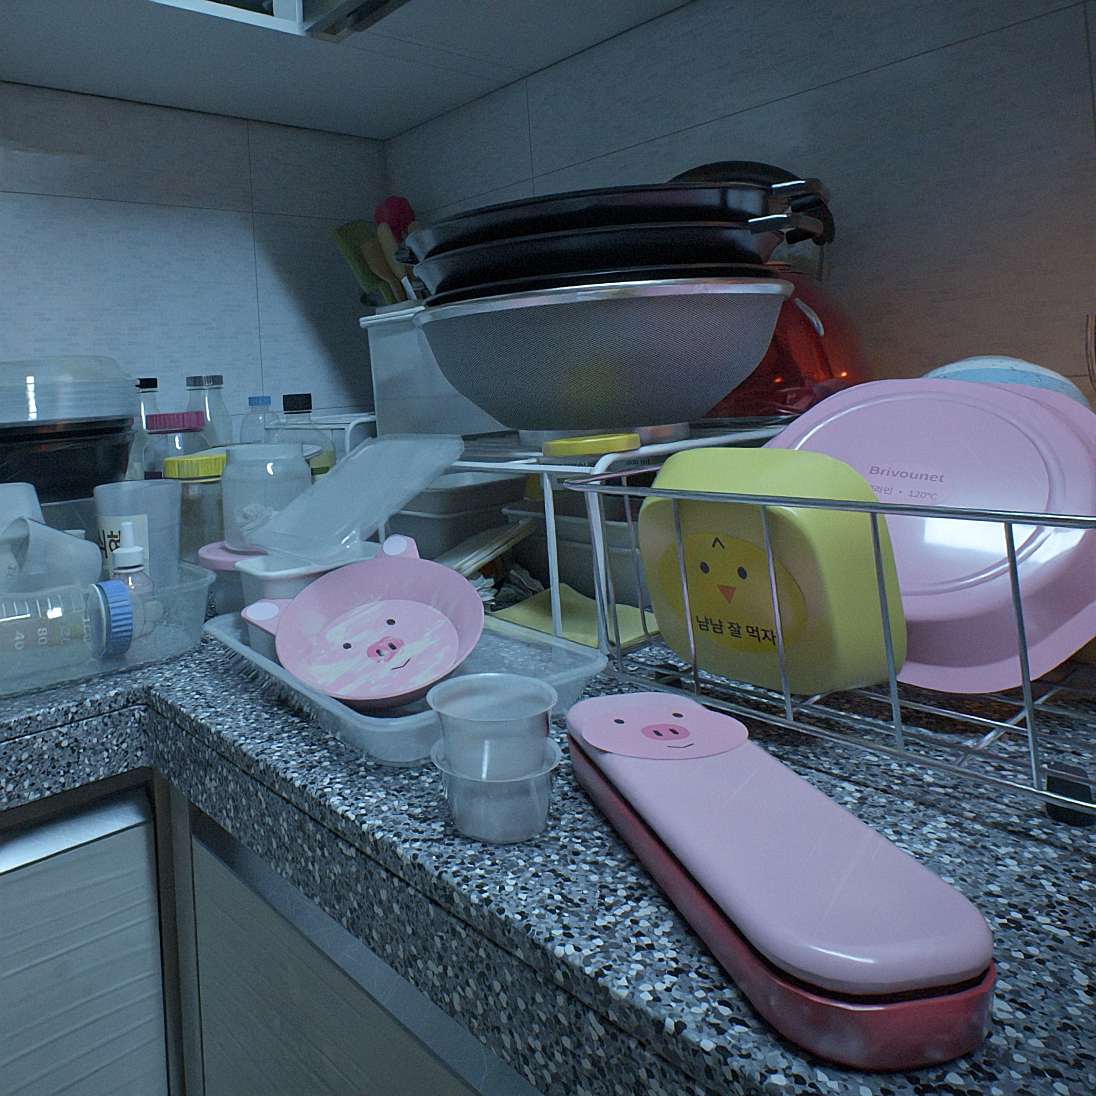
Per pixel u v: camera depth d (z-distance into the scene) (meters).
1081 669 0.411
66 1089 0.507
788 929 0.217
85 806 0.537
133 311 1.155
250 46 1.012
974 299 0.752
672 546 0.412
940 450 0.441
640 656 0.524
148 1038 0.537
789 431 0.501
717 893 0.240
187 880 0.533
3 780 0.479
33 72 1.050
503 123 1.206
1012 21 0.724
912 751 0.376
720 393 0.583
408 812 0.349
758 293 0.545
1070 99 0.694
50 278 1.093
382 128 1.361
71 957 0.513
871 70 0.814
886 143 0.806
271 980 0.448
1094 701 0.417
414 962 0.316
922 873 0.237
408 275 1.260
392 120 1.323
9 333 1.059
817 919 0.220
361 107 1.254
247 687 0.511
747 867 0.245
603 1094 0.246
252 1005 0.467
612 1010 0.243
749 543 0.379
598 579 0.475
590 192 0.517
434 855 0.316
